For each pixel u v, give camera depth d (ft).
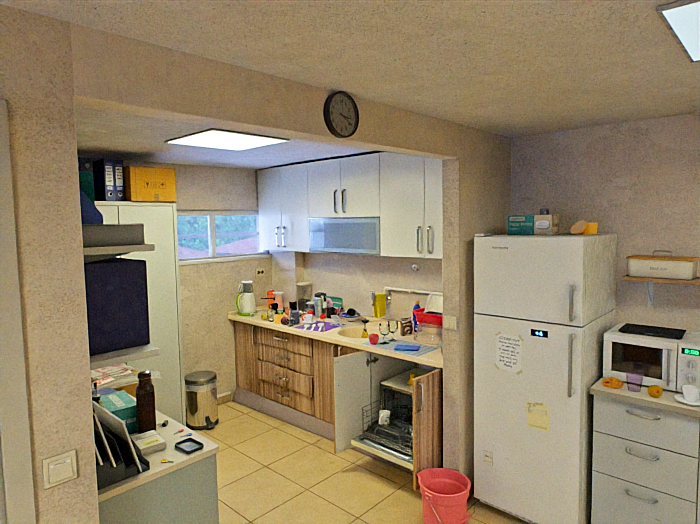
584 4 4.095
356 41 4.852
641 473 7.851
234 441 12.842
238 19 4.269
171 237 12.465
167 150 11.868
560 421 8.377
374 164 12.659
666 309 9.114
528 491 8.866
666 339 8.071
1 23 3.892
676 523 7.559
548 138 10.402
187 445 6.224
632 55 5.439
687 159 8.735
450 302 9.649
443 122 8.841
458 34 4.716
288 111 6.129
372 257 14.082
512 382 8.940
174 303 12.593
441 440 10.124
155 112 4.987
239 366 15.631
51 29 4.154
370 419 11.764
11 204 3.952
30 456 4.118
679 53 5.401
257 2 3.943
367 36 4.724
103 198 11.606
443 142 8.866
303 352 13.319
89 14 4.111
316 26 4.456
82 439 4.460
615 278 9.500
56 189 4.227
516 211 11.001
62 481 4.320
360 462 11.612
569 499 8.359
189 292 14.523
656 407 7.570
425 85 6.516
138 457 5.854
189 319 14.556
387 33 4.657
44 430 4.227
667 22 4.389
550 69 5.905
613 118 9.007
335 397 11.029
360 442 10.873
